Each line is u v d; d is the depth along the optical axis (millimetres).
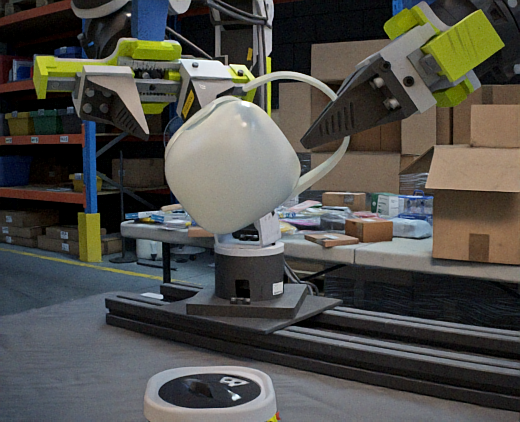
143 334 969
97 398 723
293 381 782
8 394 721
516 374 667
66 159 7818
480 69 398
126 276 5082
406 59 368
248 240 953
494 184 1472
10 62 6548
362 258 1766
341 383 773
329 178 2891
